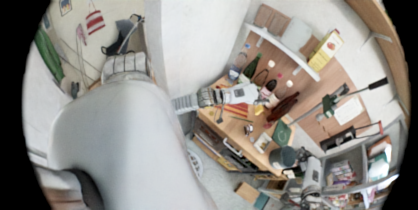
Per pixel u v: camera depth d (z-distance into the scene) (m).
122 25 0.950
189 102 0.393
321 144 0.579
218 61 0.715
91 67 1.091
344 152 0.426
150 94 0.087
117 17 0.976
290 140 0.659
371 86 0.104
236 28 0.564
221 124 0.609
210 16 0.349
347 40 0.205
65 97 0.345
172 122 0.108
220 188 1.137
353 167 0.372
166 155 0.063
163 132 0.074
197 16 0.306
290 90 0.617
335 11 0.169
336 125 0.456
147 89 0.090
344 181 0.337
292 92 0.614
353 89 0.283
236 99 0.410
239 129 0.618
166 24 0.239
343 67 0.291
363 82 0.214
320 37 0.319
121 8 0.908
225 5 0.348
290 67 0.534
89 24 0.576
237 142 0.574
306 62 0.380
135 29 1.194
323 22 0.258
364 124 0.256
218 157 1.309
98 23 0.715
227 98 0.399
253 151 0.564
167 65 0.368
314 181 0.180
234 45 0.704
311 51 0.393
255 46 0.602
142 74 0.140
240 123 0.640
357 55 0.192
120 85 0.068
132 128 0.053
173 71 0.420
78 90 0.640
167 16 0.220
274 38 0.399
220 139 0.734
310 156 0.254
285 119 0.749
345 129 0.399
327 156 0.596
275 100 0.654
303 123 0.666
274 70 0.618
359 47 0.160
